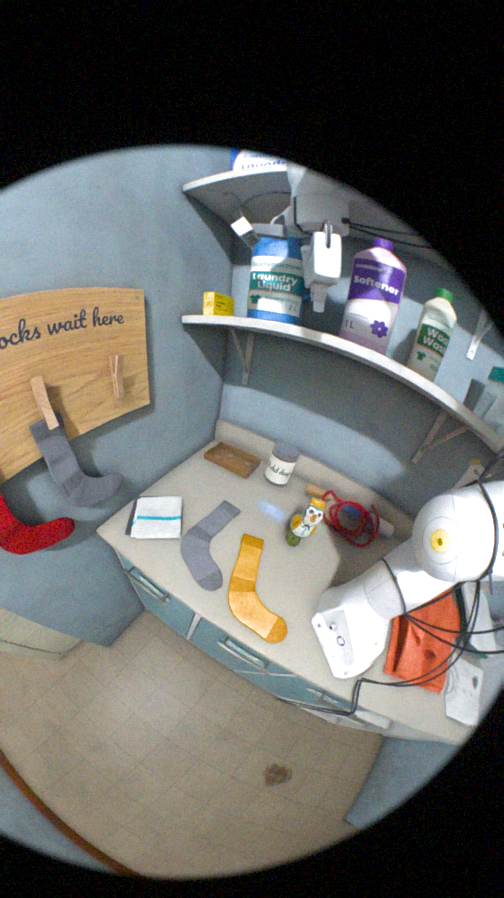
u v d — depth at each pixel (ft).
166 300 0.987
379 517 1.587
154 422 1.659
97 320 0.752
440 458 0.933
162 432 1.814
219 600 1.314
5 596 1.139
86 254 0.459
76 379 0.890
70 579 1.720
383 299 0.421
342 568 1.414
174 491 2.015
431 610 0.870
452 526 0.277
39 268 0.381
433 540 0.344
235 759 1.902
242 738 2.189
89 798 1.186
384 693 0.663
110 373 1.031
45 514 1.217
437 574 0.330
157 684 2.978
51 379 0.781
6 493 0.915
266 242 0.552
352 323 0.674
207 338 1.533
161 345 1.230
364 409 1.326
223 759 1.925
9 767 1.166
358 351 0.658
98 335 0.817
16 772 1.163
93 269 0.548
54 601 1.644
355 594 0.908
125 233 0.460
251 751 1.980
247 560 1.496
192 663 3.262
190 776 1.708
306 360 1.427
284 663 0.991
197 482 2.106
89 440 1.242
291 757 1.743
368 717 1.156
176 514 1.733
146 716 2.541
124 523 1.750
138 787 1.507
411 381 0.531
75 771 1.564
